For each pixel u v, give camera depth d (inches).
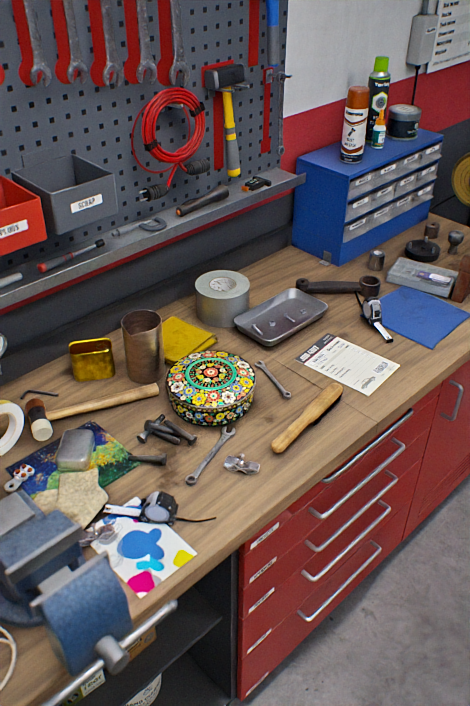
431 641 77.19
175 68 55.01
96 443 53.65
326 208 74.50
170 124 59.62
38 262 55.39
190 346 63.77
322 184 73.42
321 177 73.09
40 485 50.05
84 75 49.52
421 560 86.10
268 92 66.59
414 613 80.05
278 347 64.39
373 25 75.61
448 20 84.70
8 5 45.18
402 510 78.09
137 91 55.58
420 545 87.98
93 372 59.63
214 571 56.59
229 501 48.97
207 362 57.56
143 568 44.27
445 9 83.14
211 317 66.51
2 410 50.96
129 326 59.30
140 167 59.40
